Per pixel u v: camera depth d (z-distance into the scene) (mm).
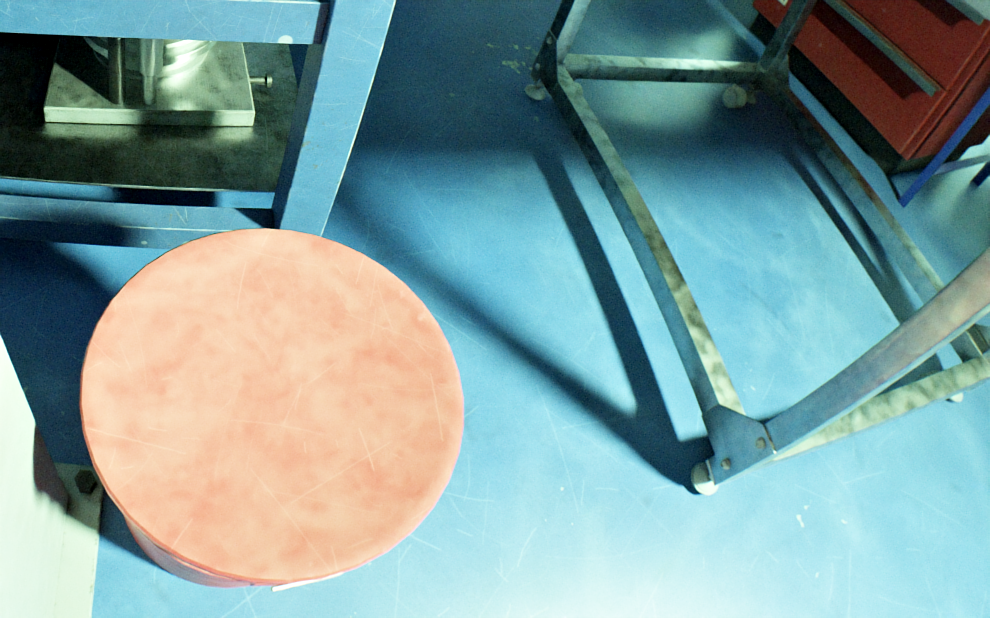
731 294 730
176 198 1010
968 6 643
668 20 1452
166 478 357
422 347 433
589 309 767
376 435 375
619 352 695
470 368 718
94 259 905
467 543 515
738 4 1527
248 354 440
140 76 922
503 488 565
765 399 561
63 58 967
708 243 828
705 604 363
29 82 962
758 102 1132
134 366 432
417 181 1025
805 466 454
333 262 511
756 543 399
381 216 964
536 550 488
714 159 997
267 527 324
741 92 1097
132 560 535
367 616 461
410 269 871
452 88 1238
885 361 296
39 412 694
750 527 419
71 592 489
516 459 595
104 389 416
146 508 337
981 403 390
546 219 928
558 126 1123
